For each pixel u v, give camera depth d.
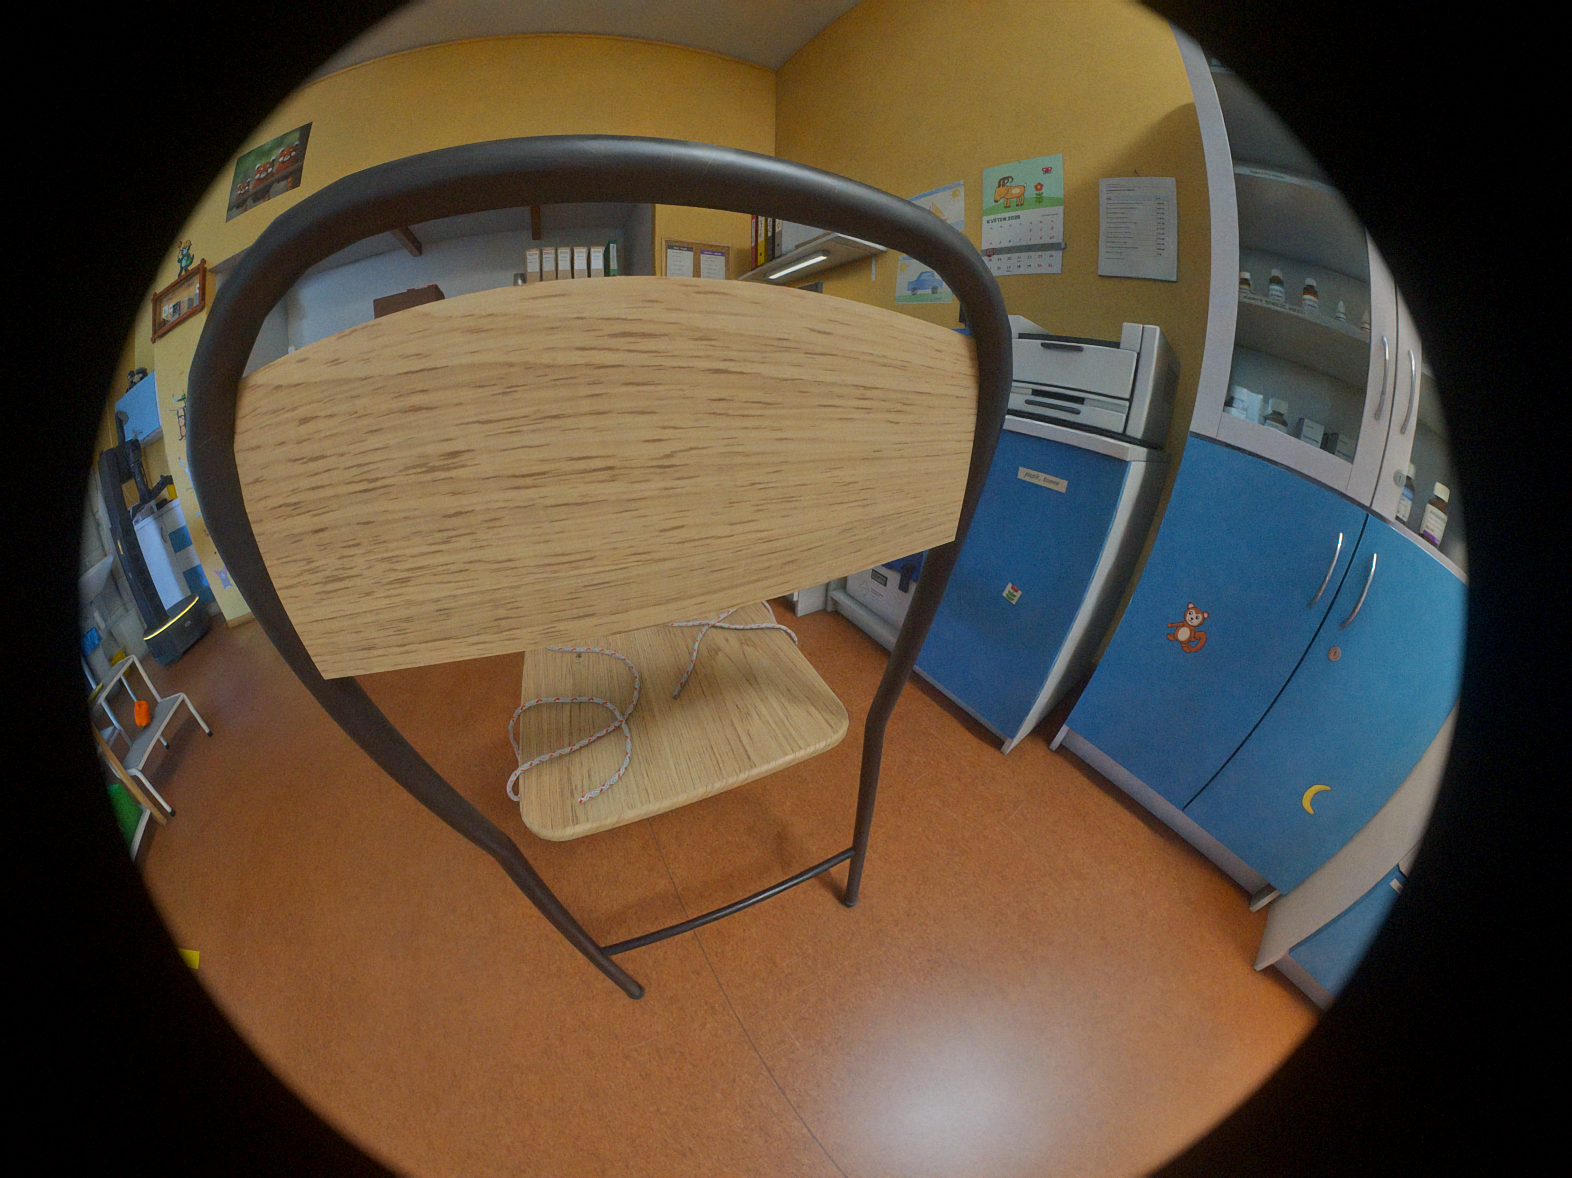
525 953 0.432
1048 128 0.546
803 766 0.828
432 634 0.114
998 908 0.520
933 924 0.514
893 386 0.151
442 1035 0.262
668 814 0.712
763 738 0.357
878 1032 0.368
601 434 0.107
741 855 0.644
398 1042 0.213
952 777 0.786
